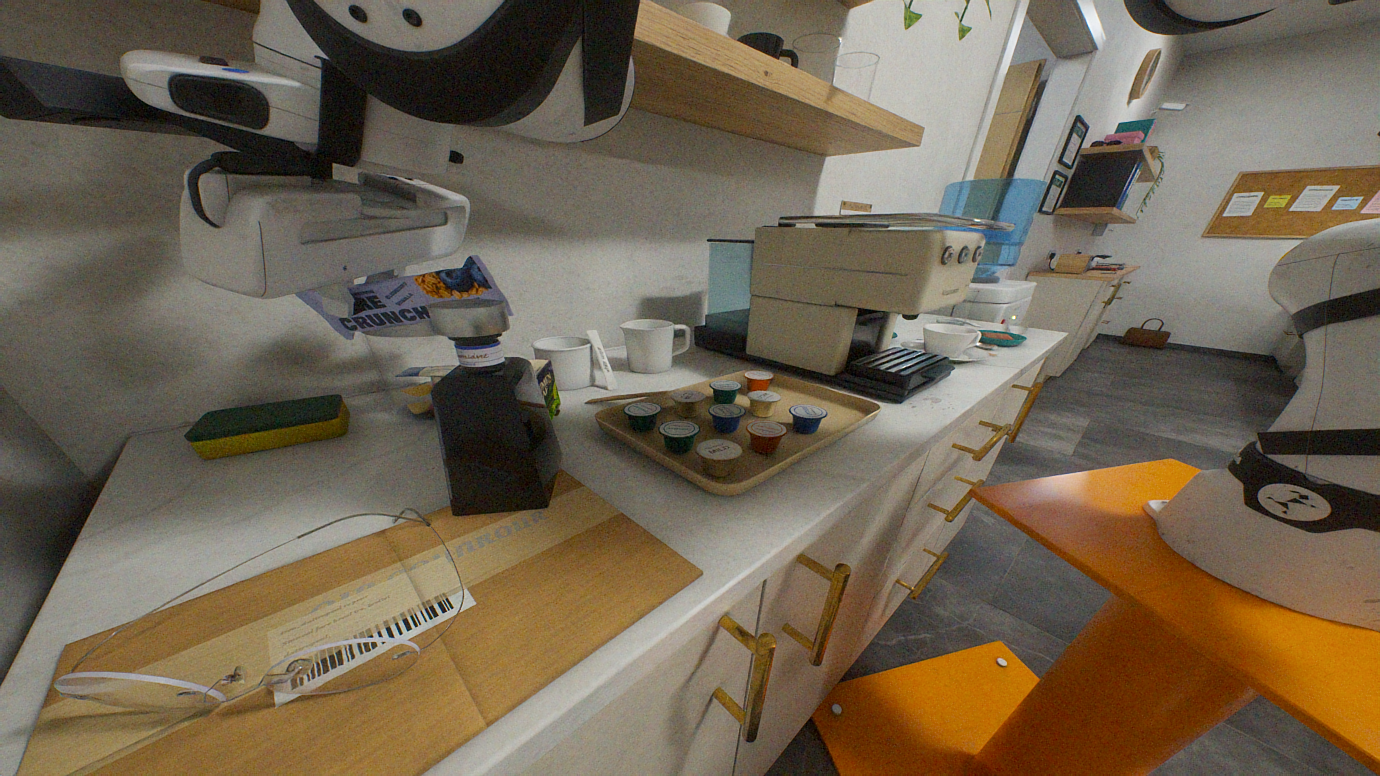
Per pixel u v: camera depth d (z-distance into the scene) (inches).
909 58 38.34
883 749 30.38
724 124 26.21
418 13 5.30
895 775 28.93
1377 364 12.00
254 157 8.17
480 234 20.80
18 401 13.77
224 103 7.99
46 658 7.54
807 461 14.81
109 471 15.70
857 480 13.73
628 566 9.76
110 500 11.80
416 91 6.19
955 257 18.41
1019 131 81.40
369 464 13.91
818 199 37.56
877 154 40.94
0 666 9.35
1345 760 30.79
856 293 19.66
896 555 27.18
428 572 9.44
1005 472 68.05
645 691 10.43
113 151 13.13
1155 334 150.51
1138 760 19.22
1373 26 108.04
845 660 30.26
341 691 6.94
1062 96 75.95
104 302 14.13
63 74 8.43
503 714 6.78
